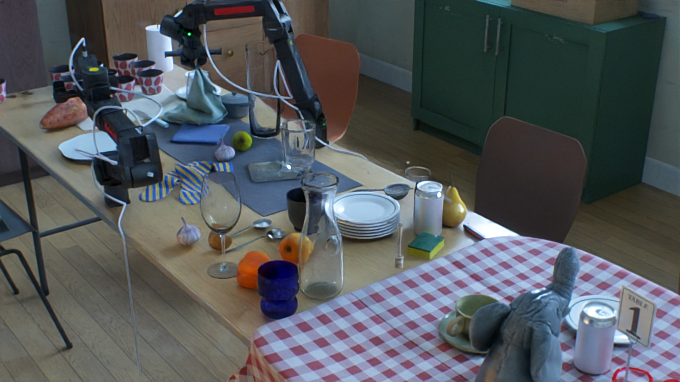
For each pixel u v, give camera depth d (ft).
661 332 5.796
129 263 11.468
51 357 9.615
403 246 6.890
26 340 9.906
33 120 9.429
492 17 13.465
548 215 8.743
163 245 6.912
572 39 12.366
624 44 12.255
